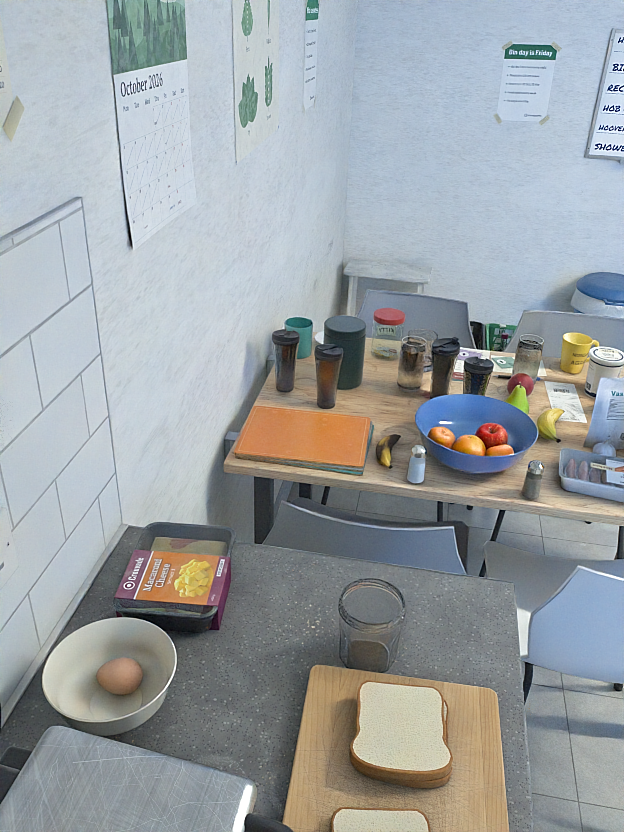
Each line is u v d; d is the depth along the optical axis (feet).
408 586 3.505
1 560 2.641
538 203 11.003
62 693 2.808
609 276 10.744
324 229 9.615
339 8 8.671
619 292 10.263
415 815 2.434
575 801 5.758
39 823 2.109
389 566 3.621
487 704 2.873
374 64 10.452
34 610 2.997
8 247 2.499
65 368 3.007
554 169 10.727
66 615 3.256
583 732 6.298
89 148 3.028
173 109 3.871
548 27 9.852
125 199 3.434
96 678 2.887
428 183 11.140
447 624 3.305
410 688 2.821
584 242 11.169
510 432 5.592
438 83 10.429
